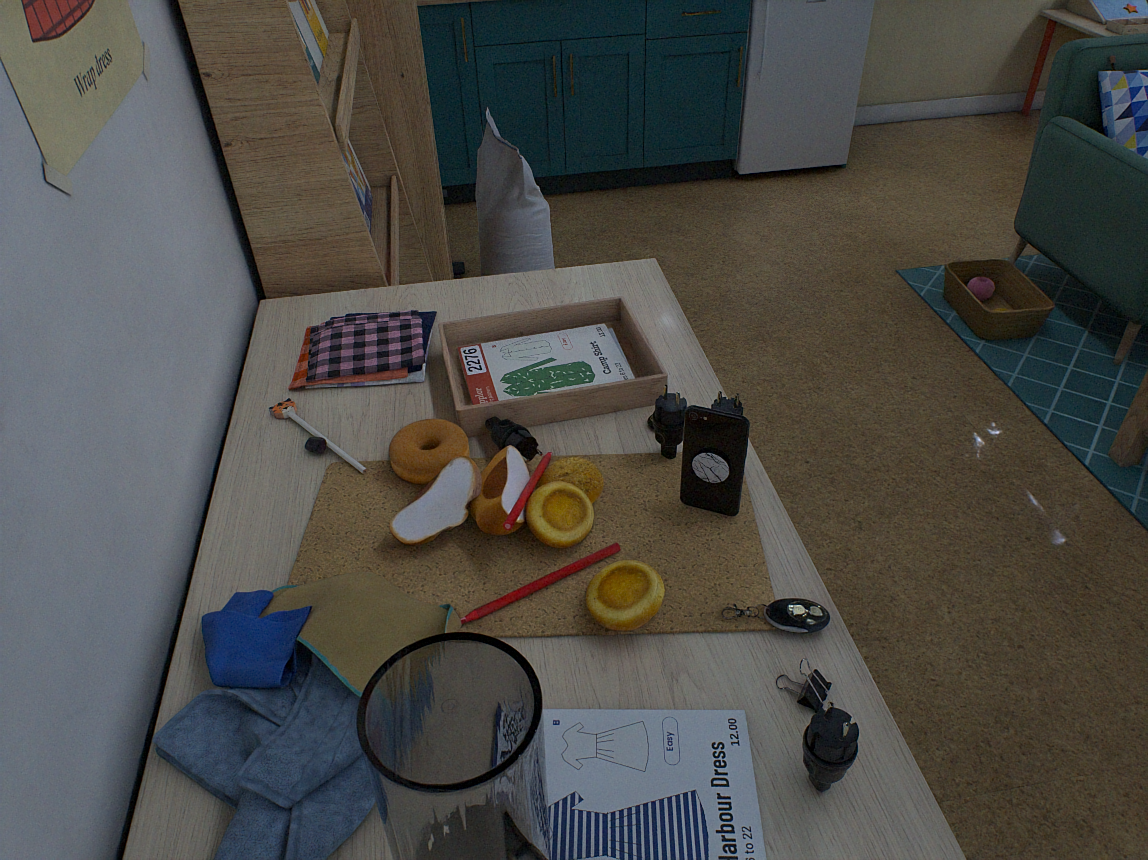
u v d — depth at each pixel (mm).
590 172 4004
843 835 661
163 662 831
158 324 934
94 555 717
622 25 3569
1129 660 1930
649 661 791
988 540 2229
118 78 904
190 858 661
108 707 707
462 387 1133
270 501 977
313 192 1291
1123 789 1696
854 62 3816
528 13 3480
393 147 1990
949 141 4425
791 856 649
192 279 1072
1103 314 3065
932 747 1777
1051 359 2855
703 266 3442
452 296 1333
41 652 617
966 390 2741
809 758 656
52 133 736
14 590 593
